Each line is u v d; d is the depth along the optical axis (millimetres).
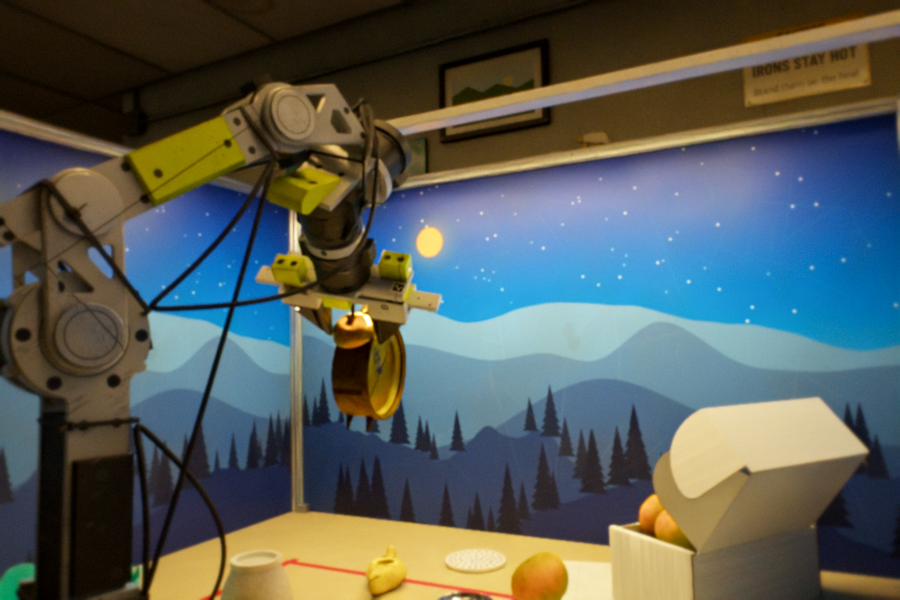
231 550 1185
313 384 1470
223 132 496
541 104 969
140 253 1150
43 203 402
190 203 1254
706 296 1098
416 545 1186
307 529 1311
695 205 1113
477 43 2230
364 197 586
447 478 1303
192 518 1218
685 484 743
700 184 1111
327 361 1455
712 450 757
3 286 945
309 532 1289
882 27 756
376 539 1230
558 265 1220
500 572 1033
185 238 1239
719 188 1097
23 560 949
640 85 907
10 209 395
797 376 1030
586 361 1186
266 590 696
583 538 1172
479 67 2211
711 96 1867
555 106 2086
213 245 478
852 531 986
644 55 1962
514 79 2148
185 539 1201
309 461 1464
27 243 450
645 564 858
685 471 752
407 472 1346
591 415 1177
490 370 1273
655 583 842
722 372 1080
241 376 1346
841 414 1000
